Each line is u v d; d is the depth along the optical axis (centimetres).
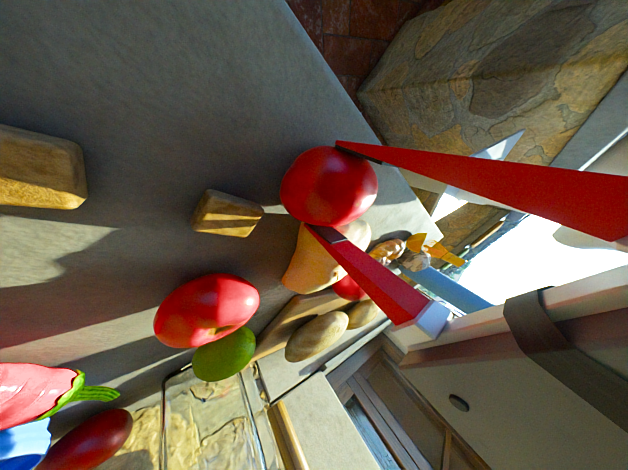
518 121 61.1
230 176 9.7
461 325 7.1
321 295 28.8
